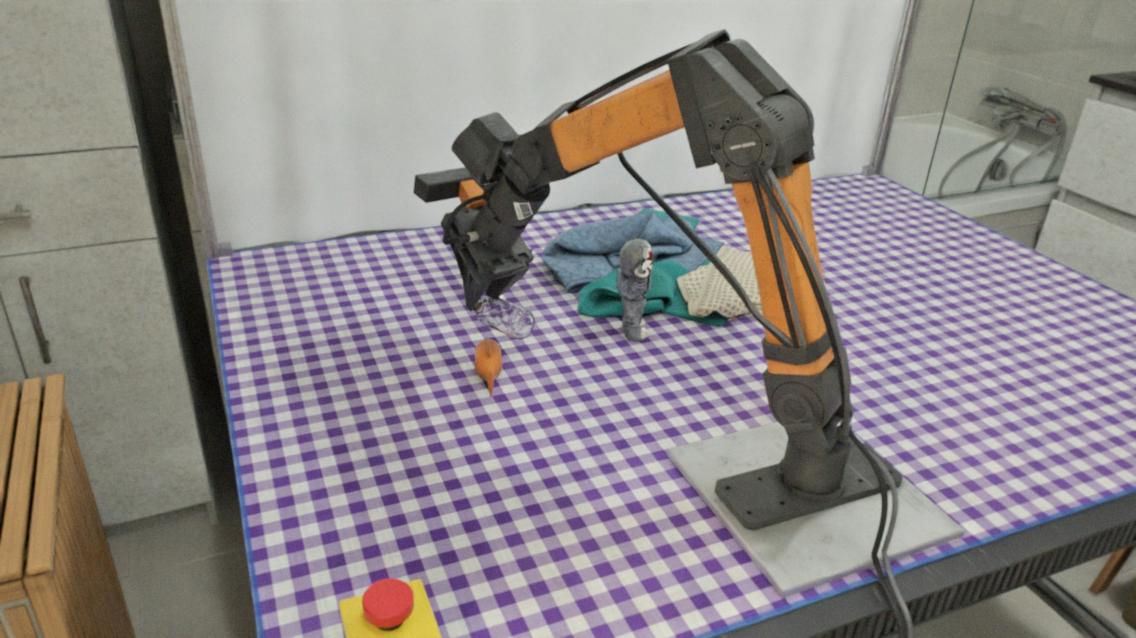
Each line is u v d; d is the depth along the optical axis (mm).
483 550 826
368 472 918
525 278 1333
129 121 1430
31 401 1236
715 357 1153
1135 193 2035
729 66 761
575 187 1577
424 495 891
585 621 757
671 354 1155
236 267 1323
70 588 1103
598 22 1452
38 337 1490
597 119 863
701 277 1307
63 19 1326
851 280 1376
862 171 1821
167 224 2096
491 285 1111
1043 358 1188
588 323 1218
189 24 1209
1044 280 1407
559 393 1063
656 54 1512
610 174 1594
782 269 777
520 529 853
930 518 878
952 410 1068
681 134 1624
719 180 1699
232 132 1295
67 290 1515
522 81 1434
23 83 1344
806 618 774
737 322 1240
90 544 1304
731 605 780
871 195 1716
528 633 743
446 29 1345
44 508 1048
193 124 1241
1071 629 1739
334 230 1431
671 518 876
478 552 824
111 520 1761
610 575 805
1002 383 1127
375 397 1039
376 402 1030
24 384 1271
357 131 1378
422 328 1186
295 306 1225
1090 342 1233
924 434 1021
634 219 1359
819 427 831
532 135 908
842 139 1784
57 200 1441
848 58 1687
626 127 847
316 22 1267
